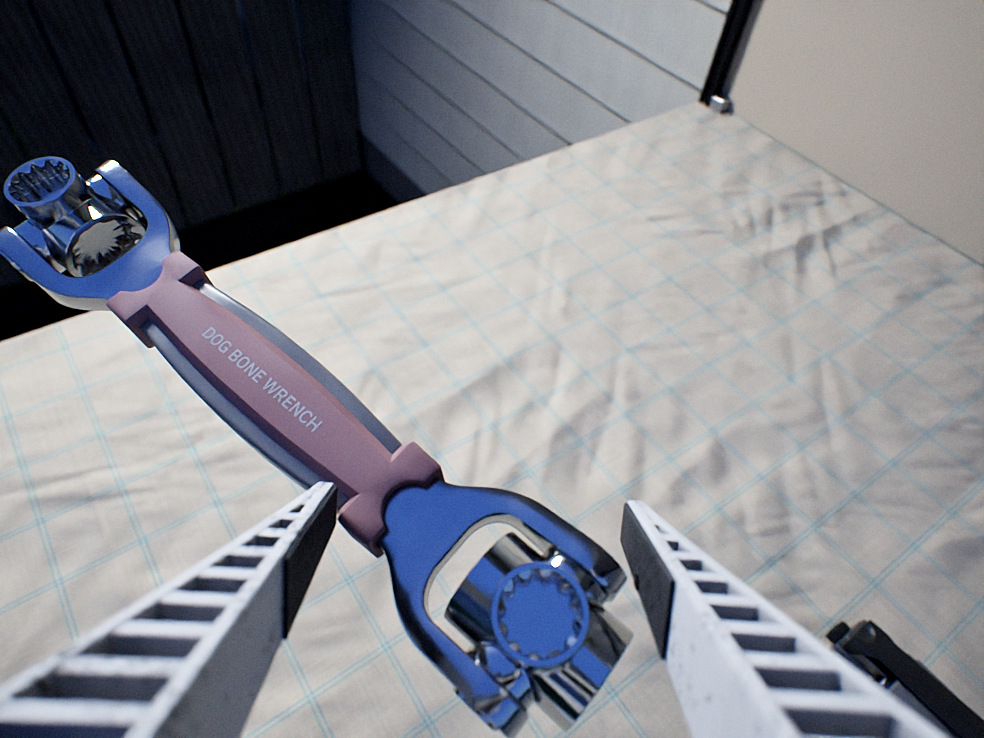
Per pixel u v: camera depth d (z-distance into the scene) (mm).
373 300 634
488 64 1437
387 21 1709
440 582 462
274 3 1697
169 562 457
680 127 883
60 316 1750
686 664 122
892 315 674
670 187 792
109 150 1687
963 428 586
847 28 750
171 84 1673
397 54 1728
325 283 644
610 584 163
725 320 652
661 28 1043
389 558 171
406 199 2088
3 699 83
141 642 100
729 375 606
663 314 651
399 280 654
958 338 659
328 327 607
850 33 750
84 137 1633
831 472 545
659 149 844
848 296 688
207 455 513
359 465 179
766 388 599
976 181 707
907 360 634
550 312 641
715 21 969
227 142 1861
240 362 196
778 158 850
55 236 219
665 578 134
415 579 168
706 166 827
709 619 114
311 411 187
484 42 1422
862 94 765
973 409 601
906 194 770
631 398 580
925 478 549
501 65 1405
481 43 1431
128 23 1533
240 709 109
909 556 502
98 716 82
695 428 564
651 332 634
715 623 113
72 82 1543
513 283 664
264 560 125
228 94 1775
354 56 1933
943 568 498
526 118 1418
